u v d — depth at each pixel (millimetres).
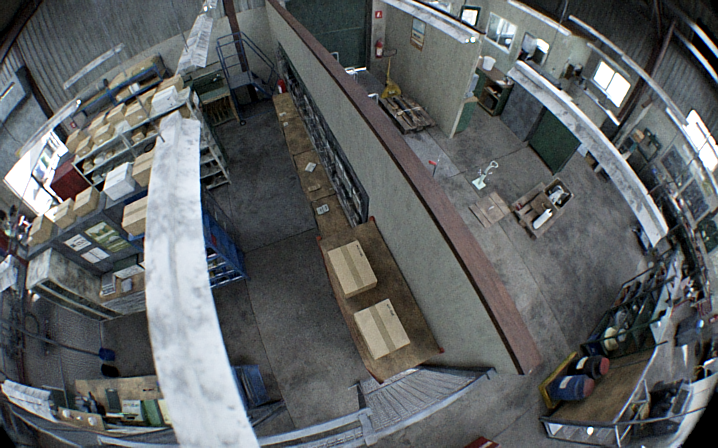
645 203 755
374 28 5611
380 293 1820
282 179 4639
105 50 3071
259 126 5511
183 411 349
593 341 2362
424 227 1304
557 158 4389
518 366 751
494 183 4534
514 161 4867
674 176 3099
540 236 3860
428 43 4522
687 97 1866
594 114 5476
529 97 4529
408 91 6004
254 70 5360
